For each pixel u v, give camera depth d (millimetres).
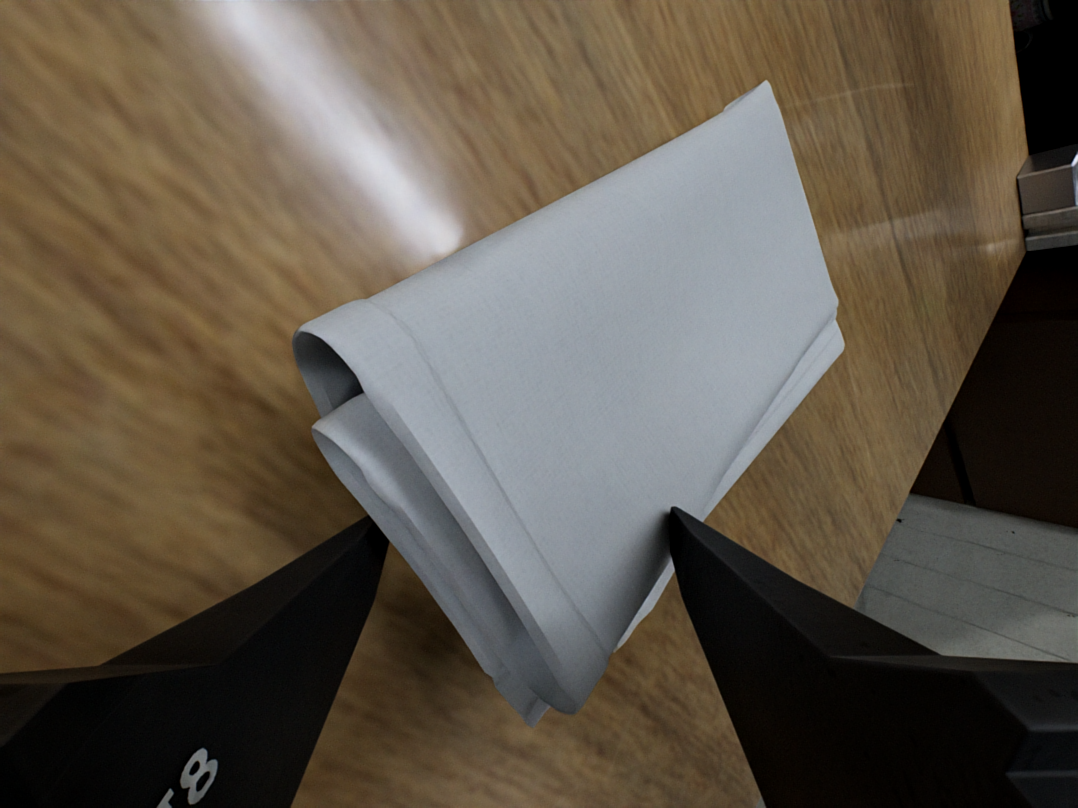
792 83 244
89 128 109
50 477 111
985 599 918
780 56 237
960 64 346
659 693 237
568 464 109
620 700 223
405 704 165
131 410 118
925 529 1061
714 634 100
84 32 107
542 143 171
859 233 295
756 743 87
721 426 144
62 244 109
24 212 105
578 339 111
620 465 120
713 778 270
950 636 911
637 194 130
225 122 122
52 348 109
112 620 120
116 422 117
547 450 105
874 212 302
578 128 179
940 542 1027
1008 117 405
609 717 220
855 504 328
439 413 84
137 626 123
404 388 80
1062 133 898
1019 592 895
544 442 104
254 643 72
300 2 128
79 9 106
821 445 296
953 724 51
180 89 117
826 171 269
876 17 280
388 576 157
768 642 82
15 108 103
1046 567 897
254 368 131
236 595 82
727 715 271
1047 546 917
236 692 69
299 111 130
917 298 347
